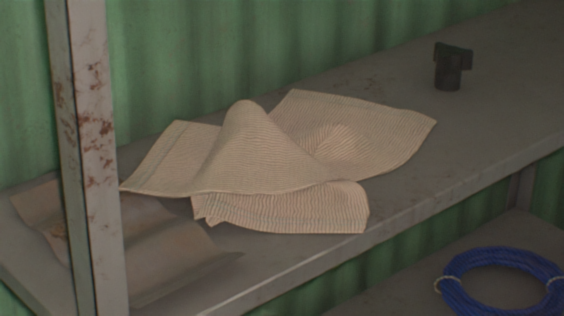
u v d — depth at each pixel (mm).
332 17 1271
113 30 1058
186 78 1151
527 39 1384
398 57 1323
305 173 1007
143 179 1029
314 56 1285
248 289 891
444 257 1621
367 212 990
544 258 1572
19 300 1117
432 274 1581
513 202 1750
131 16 1067
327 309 1531
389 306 1510
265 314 1432
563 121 1174
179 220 964
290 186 993
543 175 1821
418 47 1353
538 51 1349
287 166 1021
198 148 1099
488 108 1200
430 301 1521
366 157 1081
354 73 1279
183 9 1107
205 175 1015
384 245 1556
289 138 1049
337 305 1545
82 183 713
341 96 1212
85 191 717
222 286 894
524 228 1695
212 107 1206
